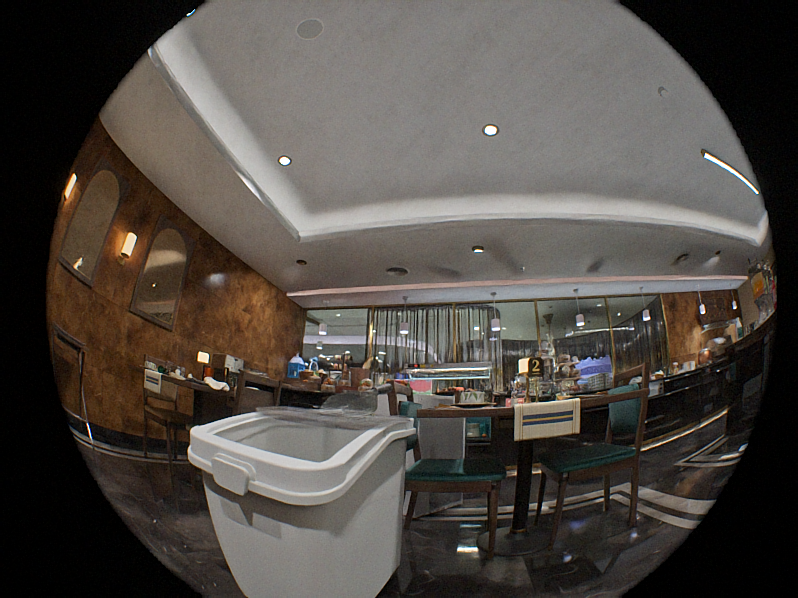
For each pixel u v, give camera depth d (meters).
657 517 0.732
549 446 3.052
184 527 0.696
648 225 2.561
